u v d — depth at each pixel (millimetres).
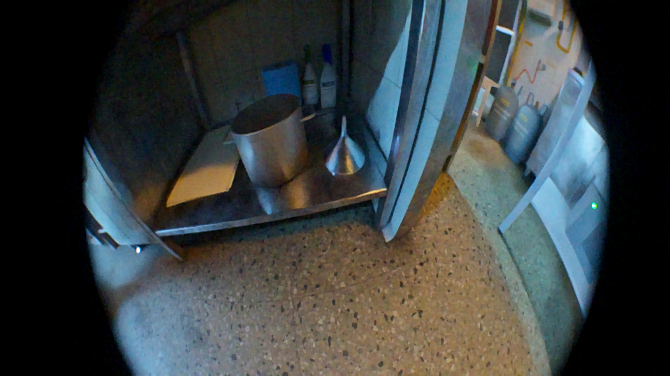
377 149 526
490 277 389
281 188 407
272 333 324
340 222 576
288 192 399
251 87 708
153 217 272
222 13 413
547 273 286
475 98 488
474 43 158
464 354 255
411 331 337
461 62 179
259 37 569
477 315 319
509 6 563
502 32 816
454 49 172
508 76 882
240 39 534
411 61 226
